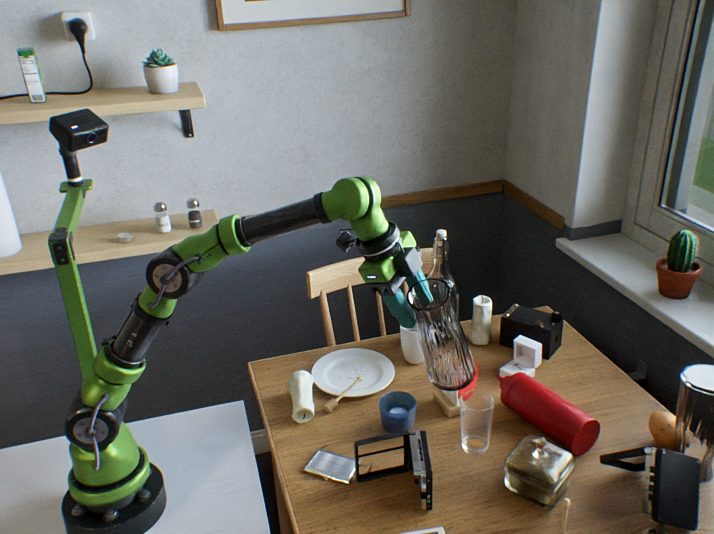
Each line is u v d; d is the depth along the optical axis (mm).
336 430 1471
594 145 1913
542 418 1404
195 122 1990
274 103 2029
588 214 2003
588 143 1905
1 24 1773
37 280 2053
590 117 1874
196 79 1944
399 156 2206
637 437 1427
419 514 1263
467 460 1379
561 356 1683
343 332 2421
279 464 1391
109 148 1956
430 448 1413
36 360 2153
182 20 1875
